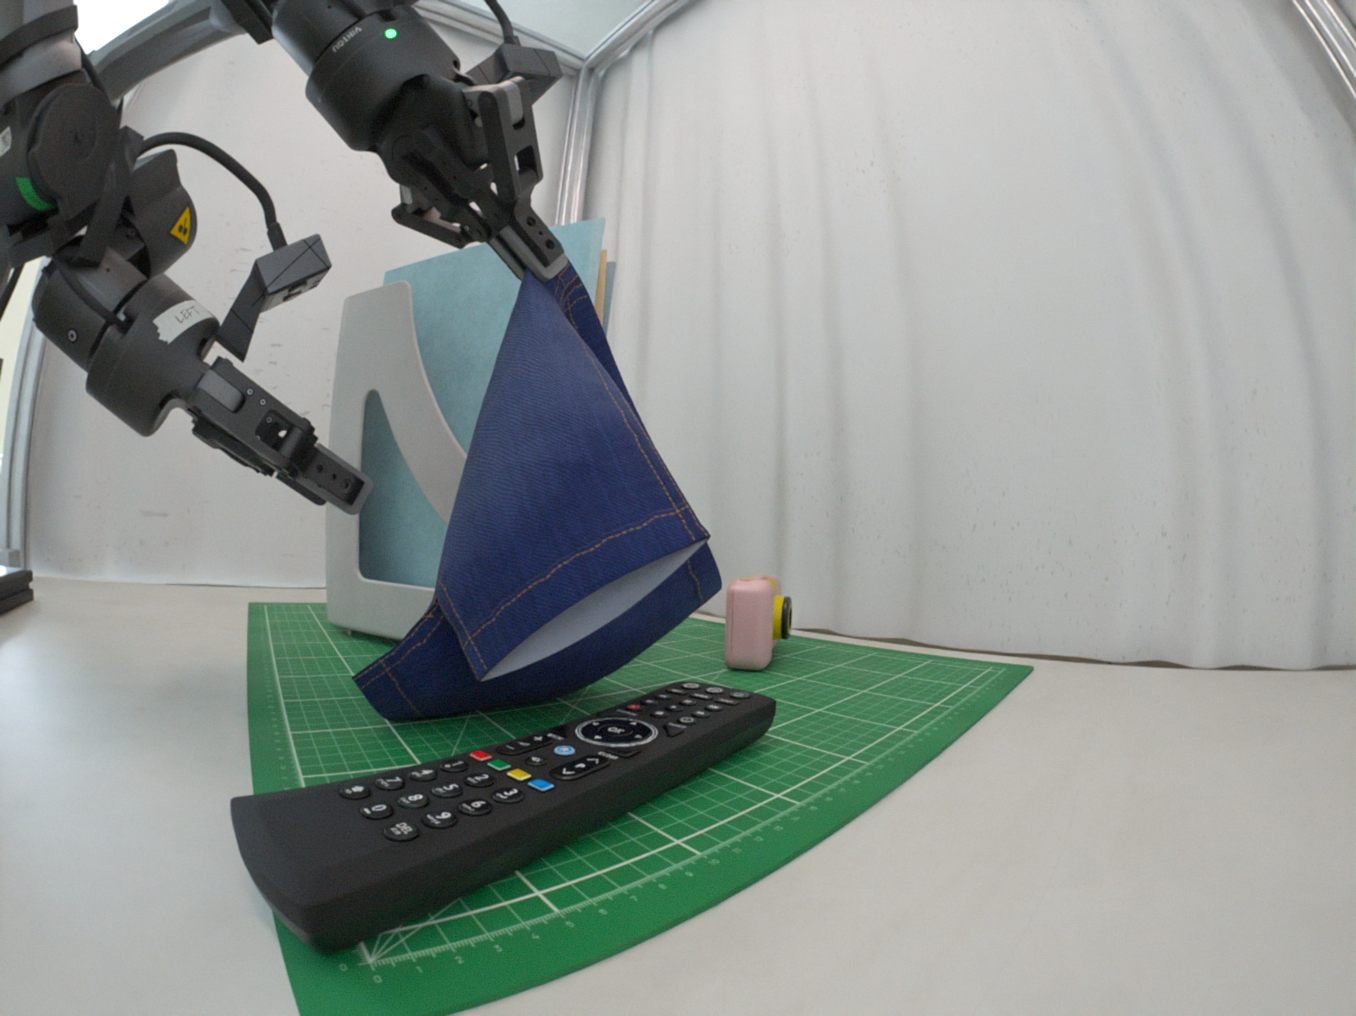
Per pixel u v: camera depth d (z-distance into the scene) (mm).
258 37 214
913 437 512
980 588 443
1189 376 305
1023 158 408
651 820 171
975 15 419
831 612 568
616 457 236
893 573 519
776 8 642
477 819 125
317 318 701
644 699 241
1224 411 286
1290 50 163
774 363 637
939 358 482
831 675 370
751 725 232
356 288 748
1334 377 210
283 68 608
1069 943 85
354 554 408
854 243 555
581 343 269
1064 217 384
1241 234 256
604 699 312
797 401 598
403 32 192
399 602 391
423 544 434
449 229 278
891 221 530
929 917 111
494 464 237
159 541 544
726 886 132
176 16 176
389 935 95
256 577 643
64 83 97
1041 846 133
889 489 526
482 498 233
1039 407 415
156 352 184
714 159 729
